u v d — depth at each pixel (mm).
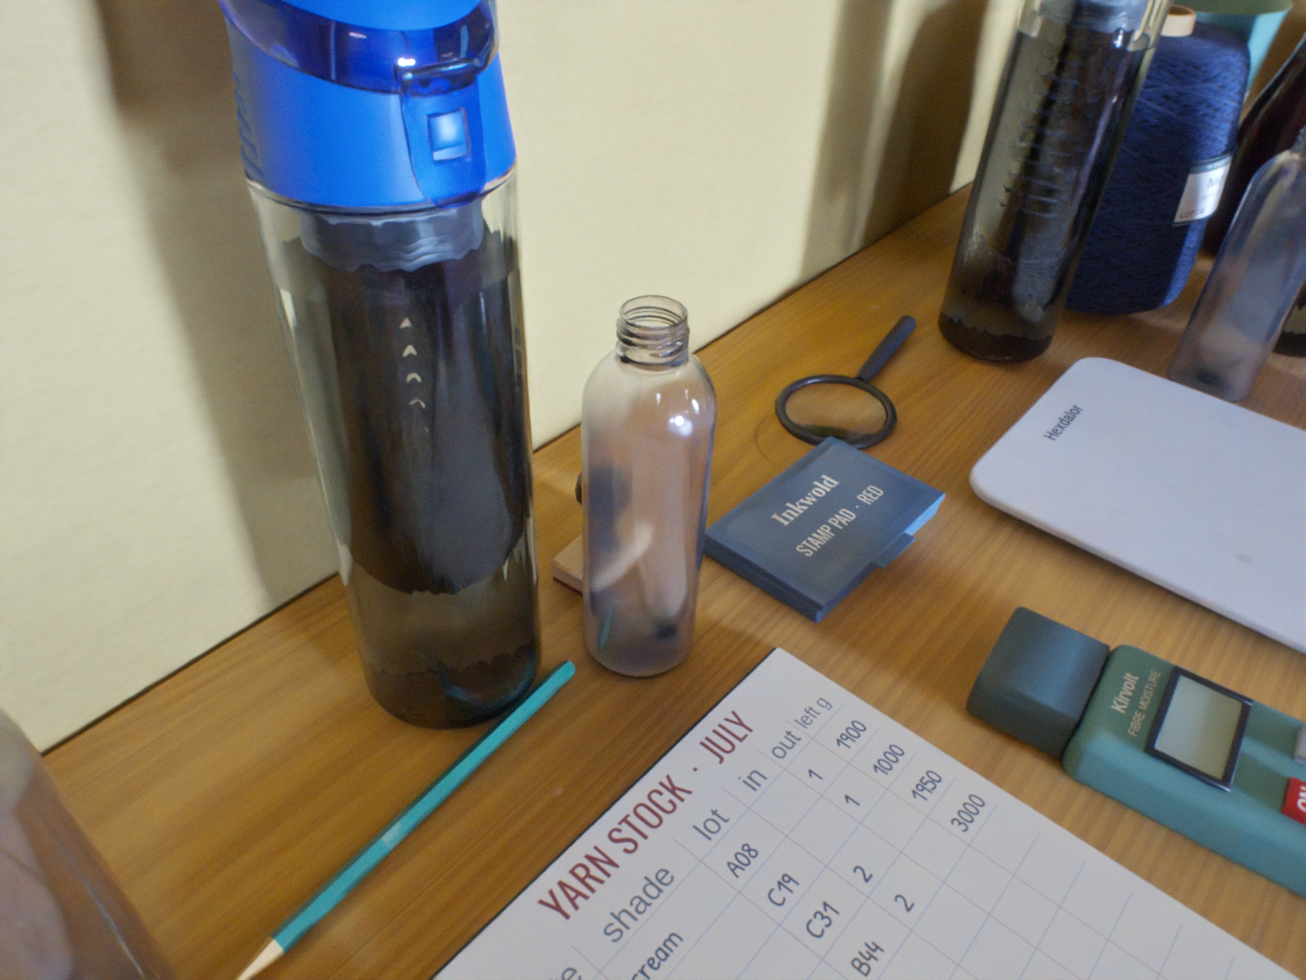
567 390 500
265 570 394
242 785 341
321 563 417
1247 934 314
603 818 327
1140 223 577
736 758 348
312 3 201
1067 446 490
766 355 580
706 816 329
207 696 370
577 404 513
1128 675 363
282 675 380
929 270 677
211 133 298
